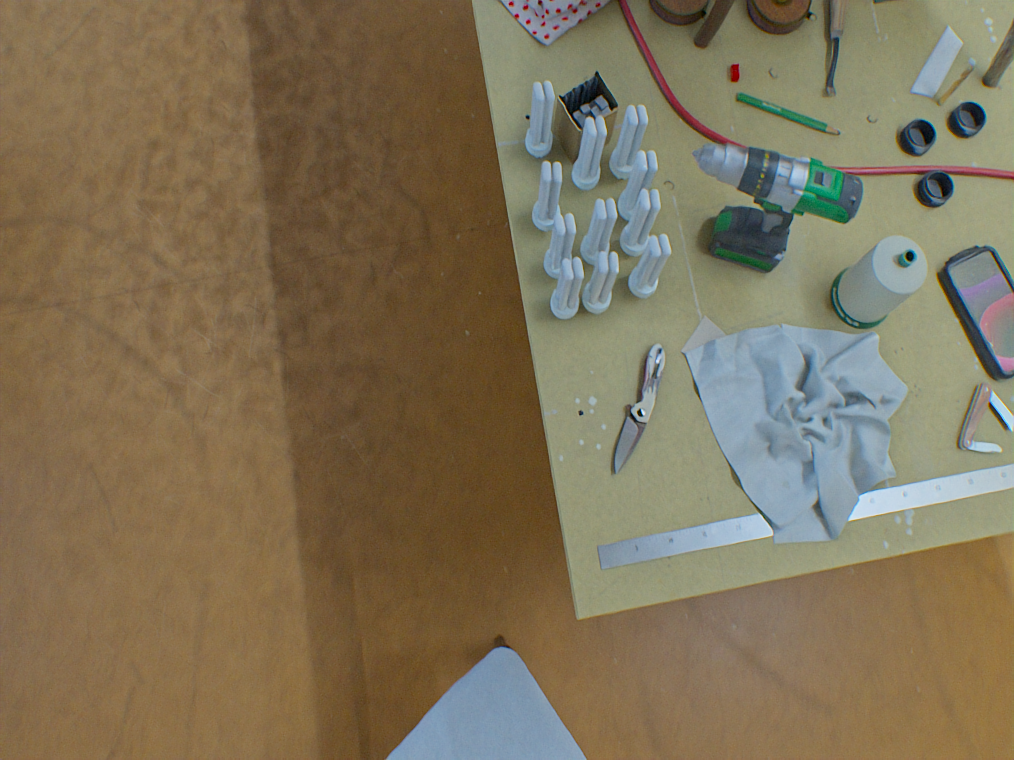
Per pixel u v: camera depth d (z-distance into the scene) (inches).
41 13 89.20
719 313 48.70
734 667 75.07
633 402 47.58
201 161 85.55
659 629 75.77
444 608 76.15
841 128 51.22
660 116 51.39
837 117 51.38
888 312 46.75
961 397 47.65
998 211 50.06
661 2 52.04
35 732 73.90
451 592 76.45
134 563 77.00
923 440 47.12
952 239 49.68
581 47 52.40
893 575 76.79
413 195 84.75
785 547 45.86
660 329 48.49
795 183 40.85
